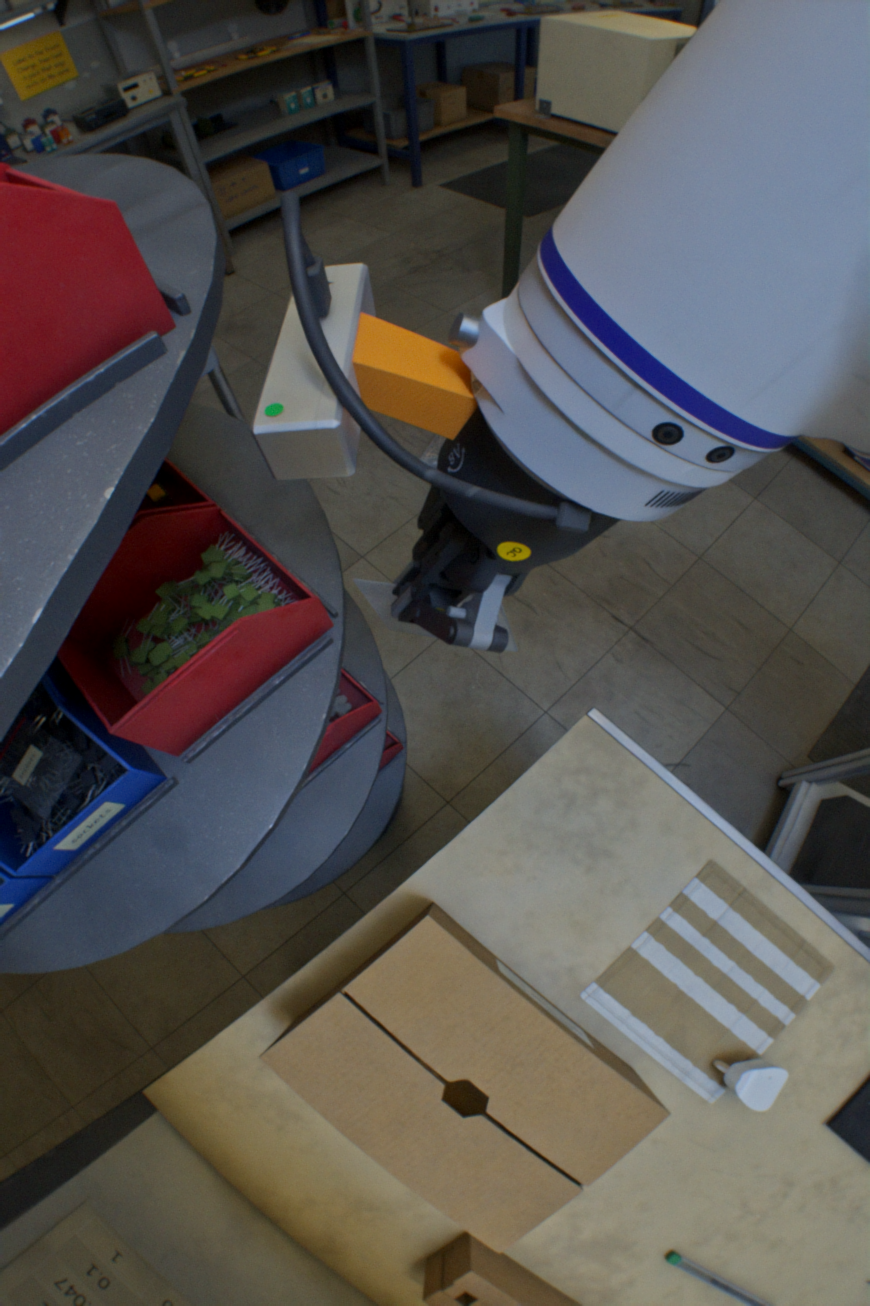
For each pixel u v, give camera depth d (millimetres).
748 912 498
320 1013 398
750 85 69
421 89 2213
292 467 161
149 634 373
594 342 128
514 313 150
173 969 1206
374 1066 380
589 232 115
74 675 304
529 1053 378
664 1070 448
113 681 368
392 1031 390
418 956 412
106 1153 354
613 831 541
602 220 110
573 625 1478
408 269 2104
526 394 155
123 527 141
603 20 840
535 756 1360
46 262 111
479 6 1930
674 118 85
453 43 2228
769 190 80
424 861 1284
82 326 132
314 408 146
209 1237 336
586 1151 342
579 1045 378
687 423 133
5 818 334
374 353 163
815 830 1076
